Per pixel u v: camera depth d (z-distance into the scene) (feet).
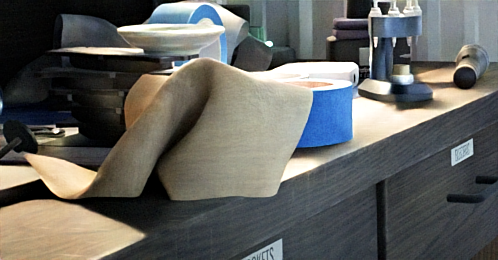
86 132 3.653
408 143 3.876
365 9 5.431
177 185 2.766
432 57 6.380
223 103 2.825
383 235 4.058
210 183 2.783
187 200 2.767
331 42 5.366
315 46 6.661
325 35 6.637
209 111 2.828
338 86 3.607
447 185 4.686
